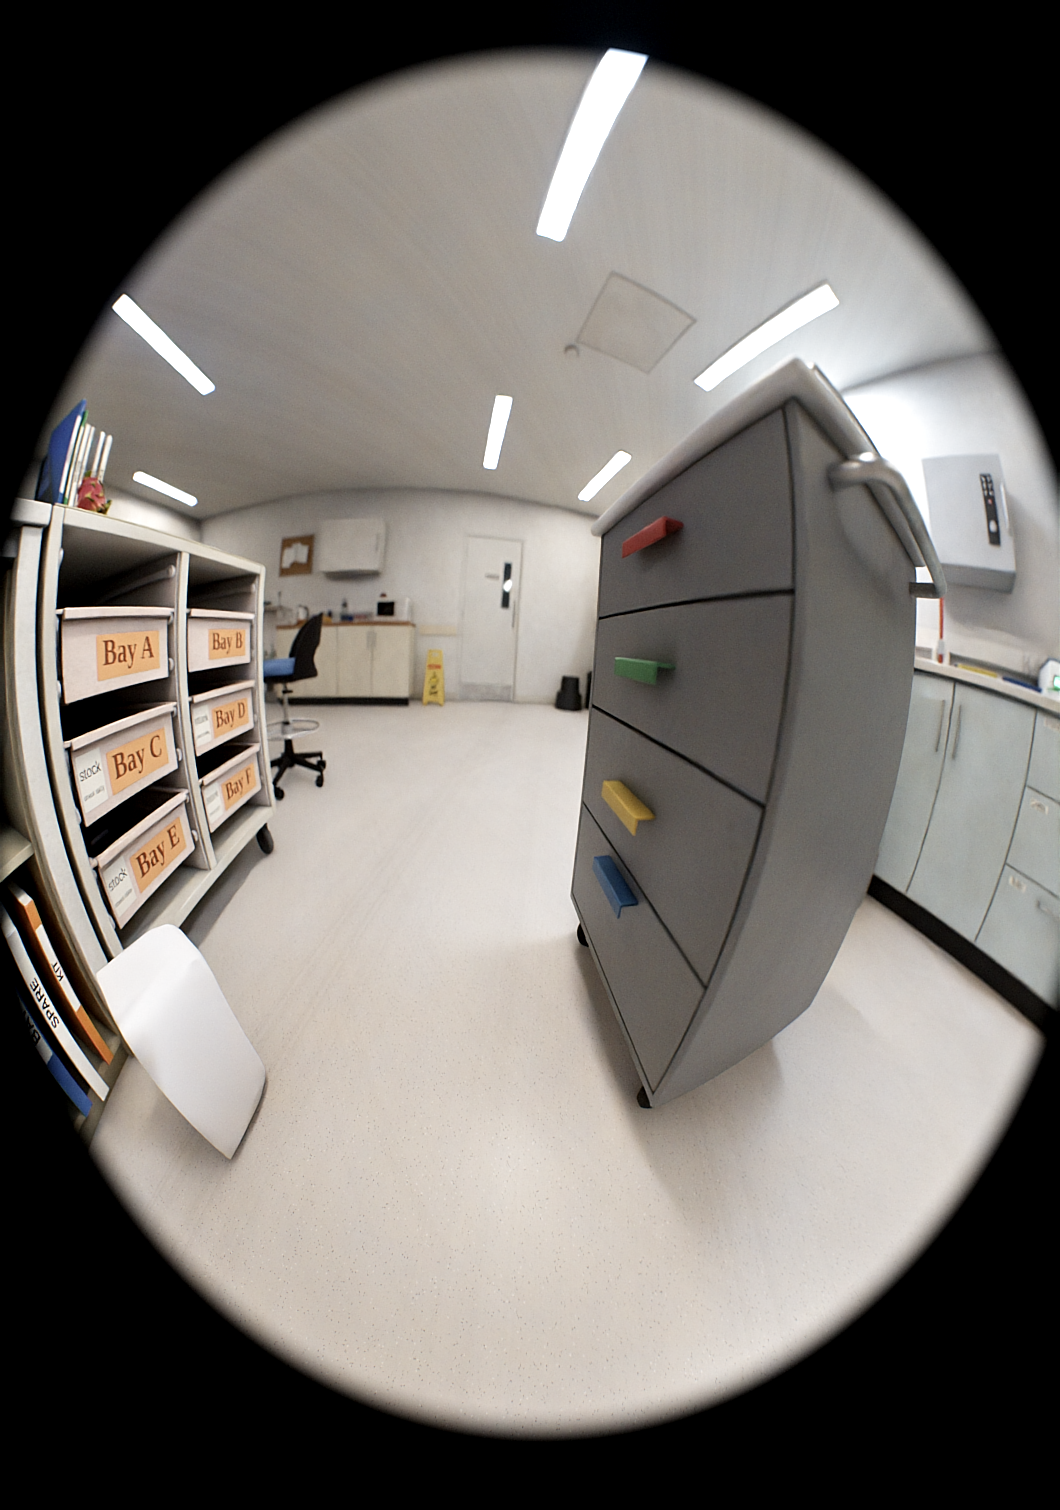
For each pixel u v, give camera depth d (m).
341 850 1.035
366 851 1.067
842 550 0.185
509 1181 0.287
